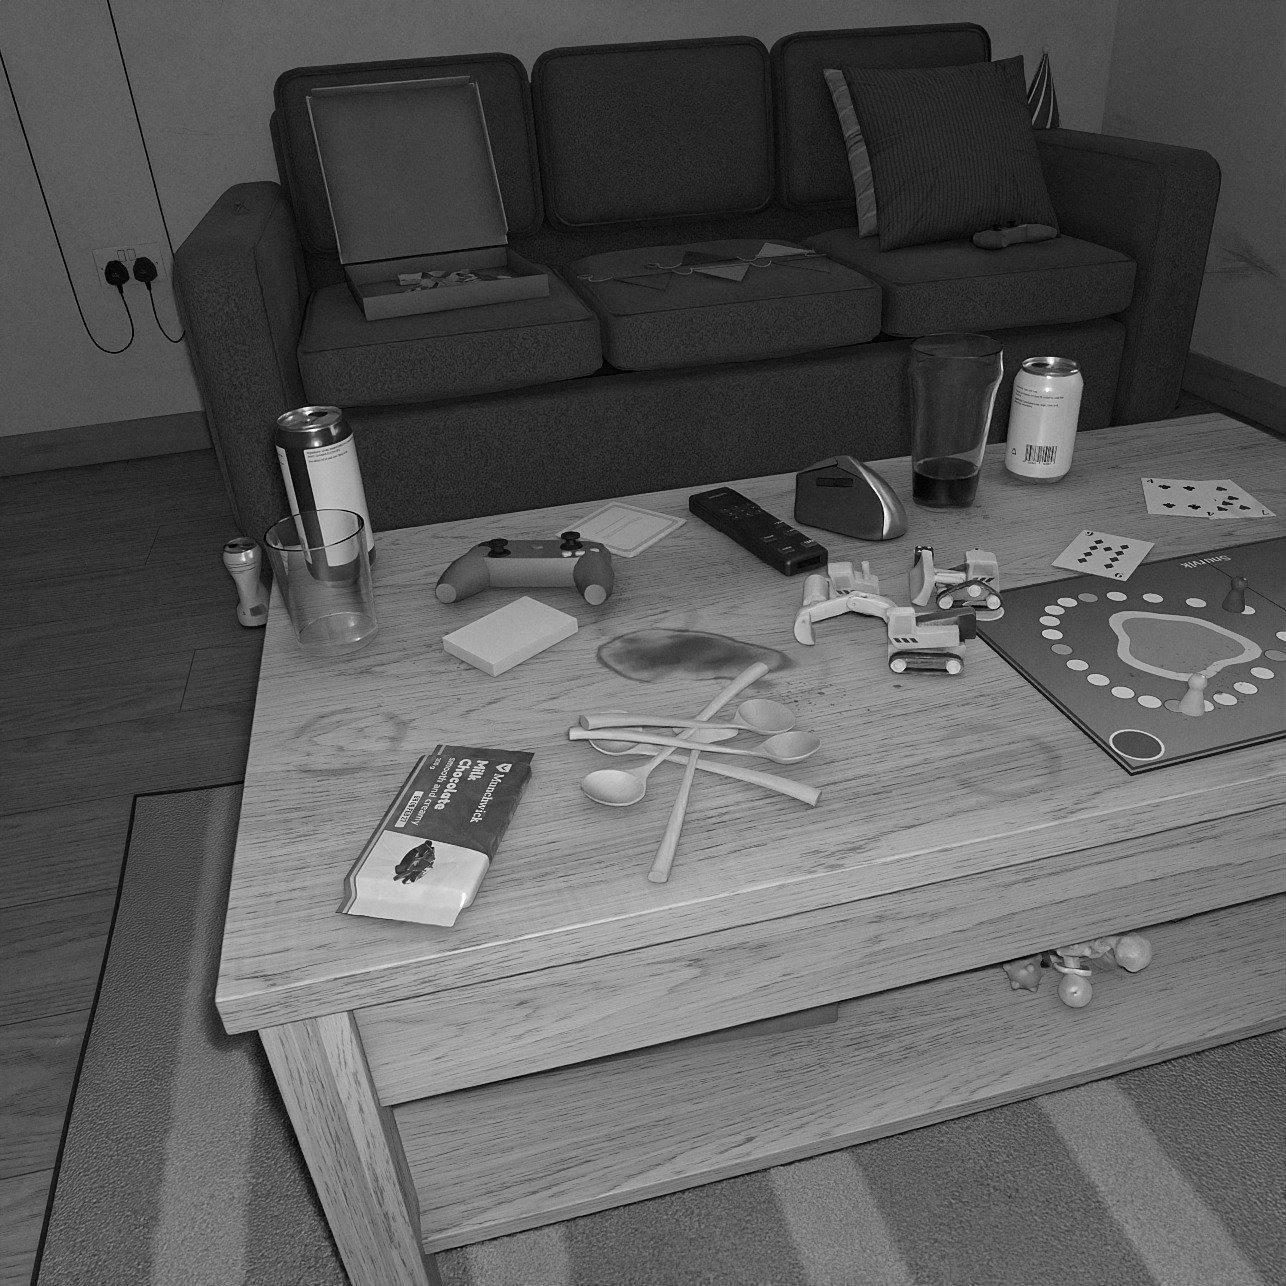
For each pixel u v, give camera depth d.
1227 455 1.115
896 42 2.307
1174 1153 0.913
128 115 2.273
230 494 1.860
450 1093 0.849
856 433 2.075
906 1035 0.873
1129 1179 0.896
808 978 0.693
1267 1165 0.899
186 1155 0.964
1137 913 0.742
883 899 0.673
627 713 0.673
